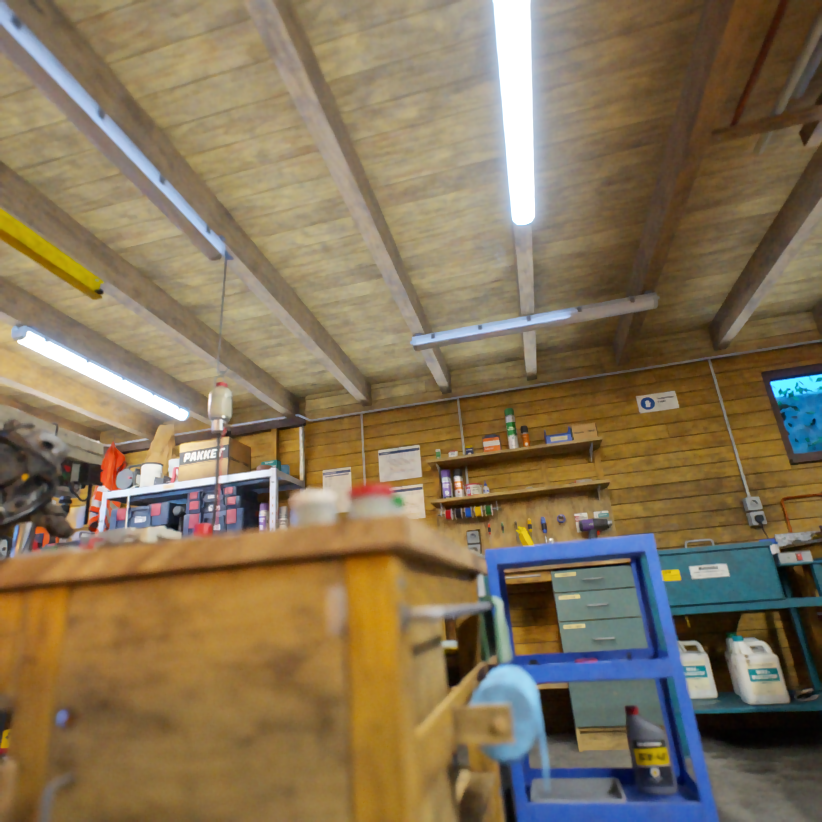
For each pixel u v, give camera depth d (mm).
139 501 4024
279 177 2051
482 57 1662
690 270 2872
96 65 1553
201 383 3760
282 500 3925
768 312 3393
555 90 1789
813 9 1607
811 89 1867
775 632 2936
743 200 2378
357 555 735
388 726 660
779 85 1841
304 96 1554
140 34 1526
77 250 2172
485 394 3756
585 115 1891
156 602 785
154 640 768
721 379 3411
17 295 2561
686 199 2091
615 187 2238
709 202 2372
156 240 2335
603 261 2732
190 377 3655
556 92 1796
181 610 772
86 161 1920
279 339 3246
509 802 1707
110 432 4490
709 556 2654
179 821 684
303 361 3552
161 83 1666
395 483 3713
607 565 2994
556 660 1839
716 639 2989
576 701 2693
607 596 2805
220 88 1694
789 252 2487
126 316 2885
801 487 3120
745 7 1414
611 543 1619
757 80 1816
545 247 2585
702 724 2887
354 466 3825
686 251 2706
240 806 672
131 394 3261
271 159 1969
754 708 2436
